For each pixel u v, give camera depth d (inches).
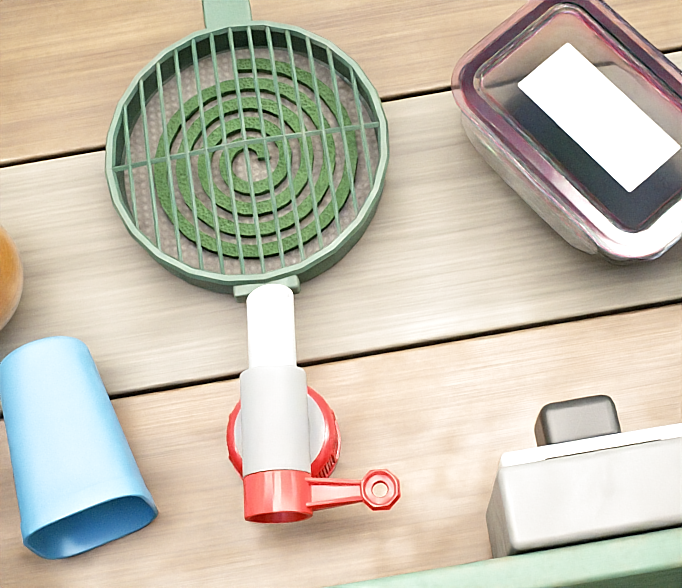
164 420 26.88
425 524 25.79
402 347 27.25
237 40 29.26
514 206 28.02
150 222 28.11
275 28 28.59
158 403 27.02
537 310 27.18
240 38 29.18
